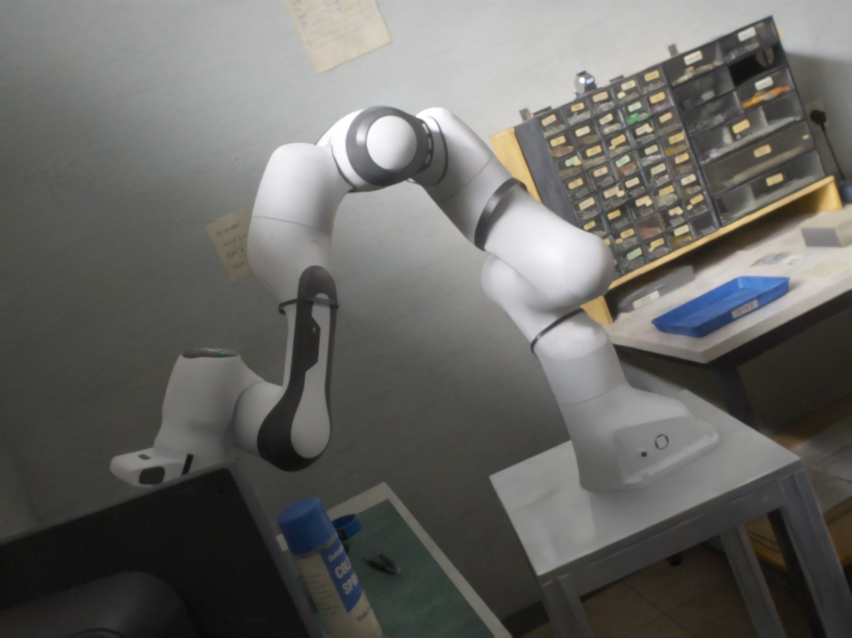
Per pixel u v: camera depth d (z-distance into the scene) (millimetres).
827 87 2620
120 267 2198
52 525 538
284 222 1191
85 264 2178
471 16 2357
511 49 2389
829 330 2681
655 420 1381
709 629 2198
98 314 2194
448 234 2385
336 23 2274
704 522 1245
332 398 2344
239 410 1190
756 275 2062
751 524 2160
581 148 2131
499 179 1297
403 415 2392
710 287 2126
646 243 2316
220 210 2243
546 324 1400
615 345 2235
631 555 1243
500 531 2481
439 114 1275
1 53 2101
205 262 2244
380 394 2373
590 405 1375
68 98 2142
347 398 2353
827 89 2620
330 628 1080
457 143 1271
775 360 2645
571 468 1533
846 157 2652
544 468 1581
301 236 1194
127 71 2169
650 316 2102
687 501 1256
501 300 1420
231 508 507
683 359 1921
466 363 2423
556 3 2409
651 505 1289
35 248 2149
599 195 2287
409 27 2321
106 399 2212
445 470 2431
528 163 2252
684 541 1246
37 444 2182
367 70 2303
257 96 2244
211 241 2244
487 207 1288
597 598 2534
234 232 2252
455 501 2444
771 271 2043
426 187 1306
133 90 2175
